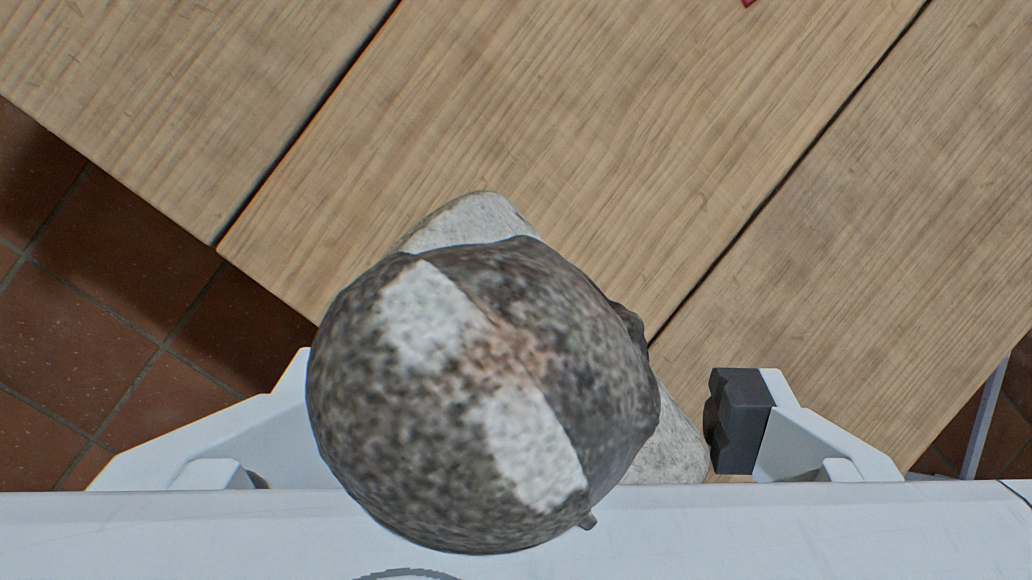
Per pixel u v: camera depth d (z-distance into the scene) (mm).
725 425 104
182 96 269
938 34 336
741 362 360
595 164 314
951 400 399
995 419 1342
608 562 57
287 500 57
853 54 329
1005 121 358
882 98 338
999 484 81
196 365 971
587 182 315
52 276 899
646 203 325
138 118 268
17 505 51
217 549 51
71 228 889
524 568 55
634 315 59
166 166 274
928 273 372
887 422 393
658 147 319
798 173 339
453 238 83
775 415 102
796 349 365
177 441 70
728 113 322
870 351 377
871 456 93
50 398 937
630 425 50
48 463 958
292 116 280
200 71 268
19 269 888
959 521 72
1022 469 1396
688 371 354
